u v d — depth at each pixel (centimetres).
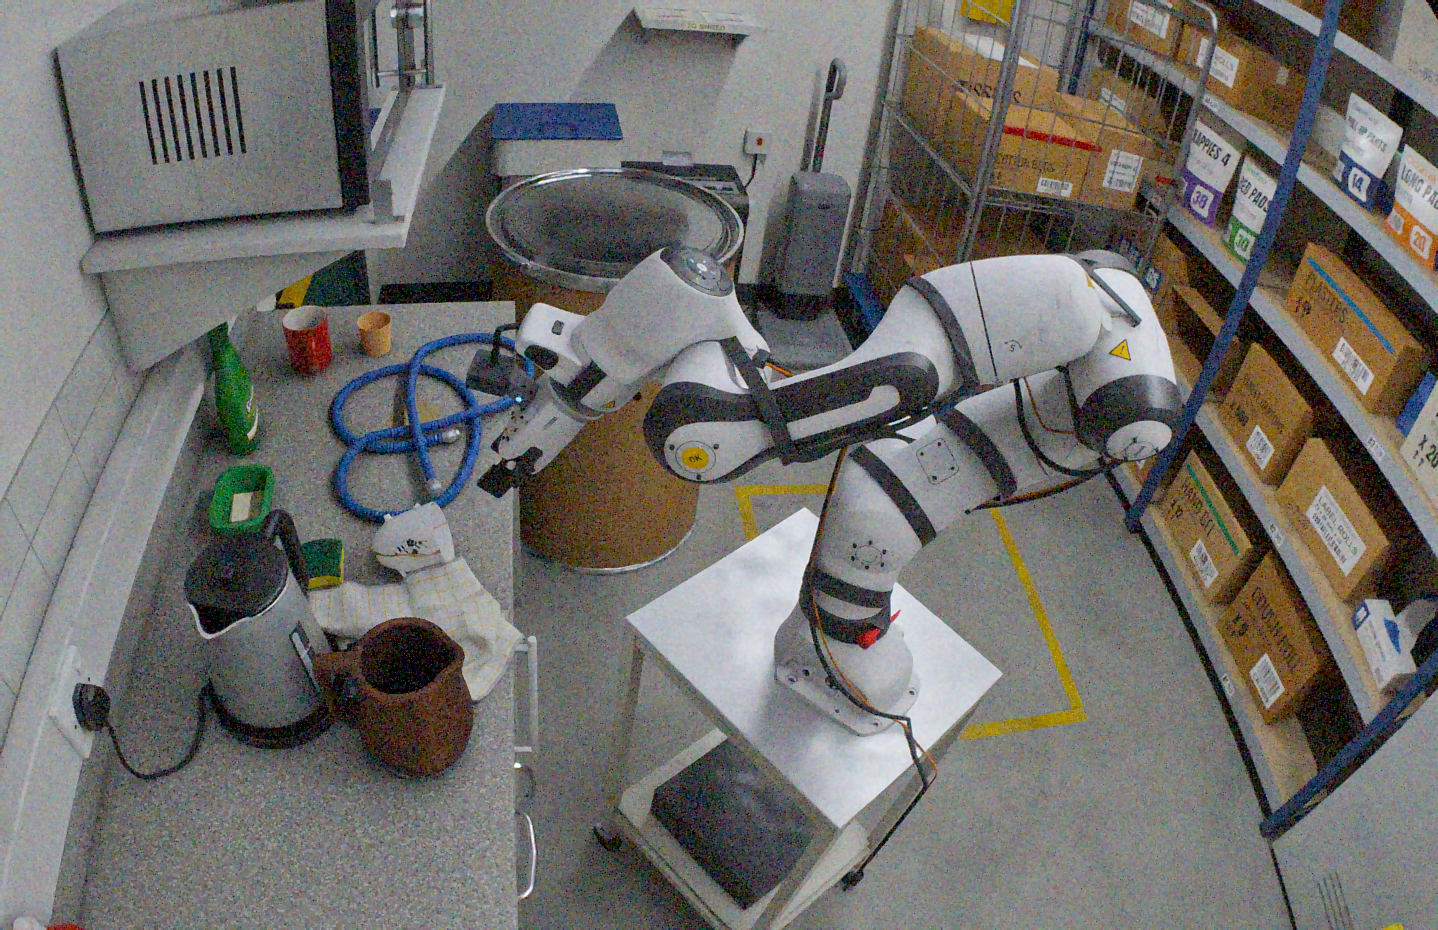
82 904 80.1
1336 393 155.4
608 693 211.6
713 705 115.4
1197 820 179.4
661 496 223.7
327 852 89.2
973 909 169.2
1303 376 184.0
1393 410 146.0
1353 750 142.3
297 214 96.1
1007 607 232.7
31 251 79.2
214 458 133.2
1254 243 188.9
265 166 89.4
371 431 138.6
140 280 97.3
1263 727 185.1
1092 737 200.7
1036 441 81.1
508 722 102.7
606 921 170.0
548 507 225.7
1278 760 176.9
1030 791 190.5
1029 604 233.5
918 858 179.5
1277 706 181.2
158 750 96.2
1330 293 158.1
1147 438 66.0
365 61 85.4
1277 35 187.1
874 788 106.1
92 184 87.5
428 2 104.6
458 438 136.7
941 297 69.1
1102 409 67.4
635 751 200.3
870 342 71.0
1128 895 167.0
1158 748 196.7
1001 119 193.4
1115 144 207.6
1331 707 187.2
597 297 178.2
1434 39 95.5
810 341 307.5
